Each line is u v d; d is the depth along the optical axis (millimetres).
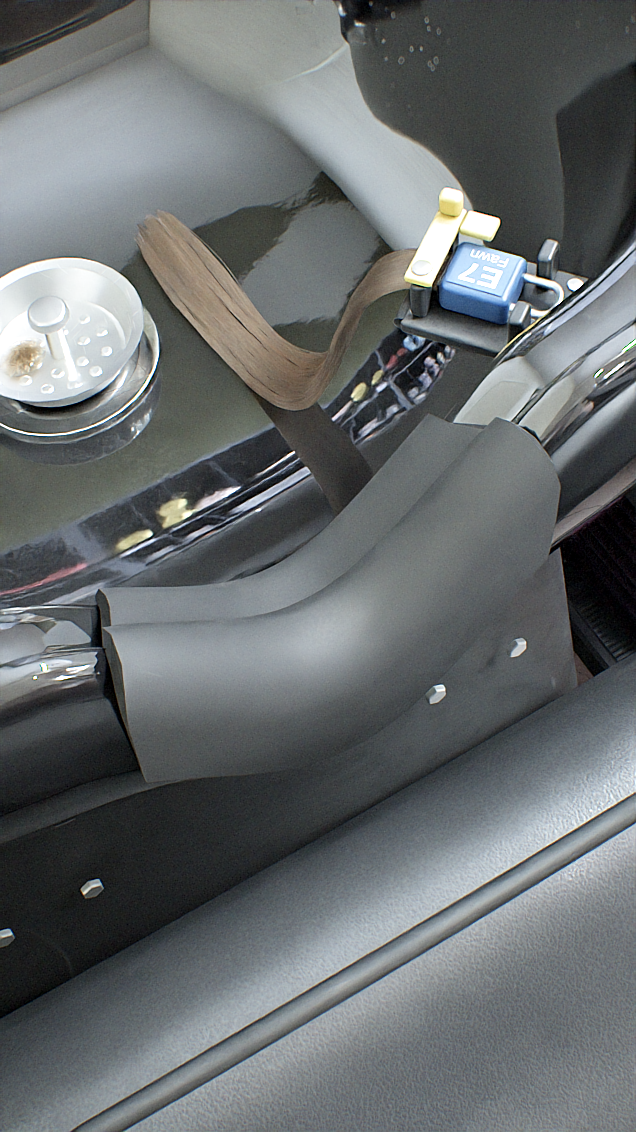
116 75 814
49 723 456
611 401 491
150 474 713
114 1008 498
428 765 935
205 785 821
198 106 816
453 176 751
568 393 482
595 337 507
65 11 797
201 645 475
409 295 598
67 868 808
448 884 508
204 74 816
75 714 459
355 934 501
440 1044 508
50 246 788
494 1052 518
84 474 717
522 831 515
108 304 756
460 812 524
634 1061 536
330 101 796
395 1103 506
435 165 758
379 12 776
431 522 499
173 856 855
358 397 722
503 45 715
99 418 729
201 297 754
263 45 811
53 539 698
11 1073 488
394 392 718
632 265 522
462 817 522
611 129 655
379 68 781
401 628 510
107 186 803
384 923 502
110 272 749
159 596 503
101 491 711
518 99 716
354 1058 496
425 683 549
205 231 785
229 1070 483
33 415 737
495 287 578
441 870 510
